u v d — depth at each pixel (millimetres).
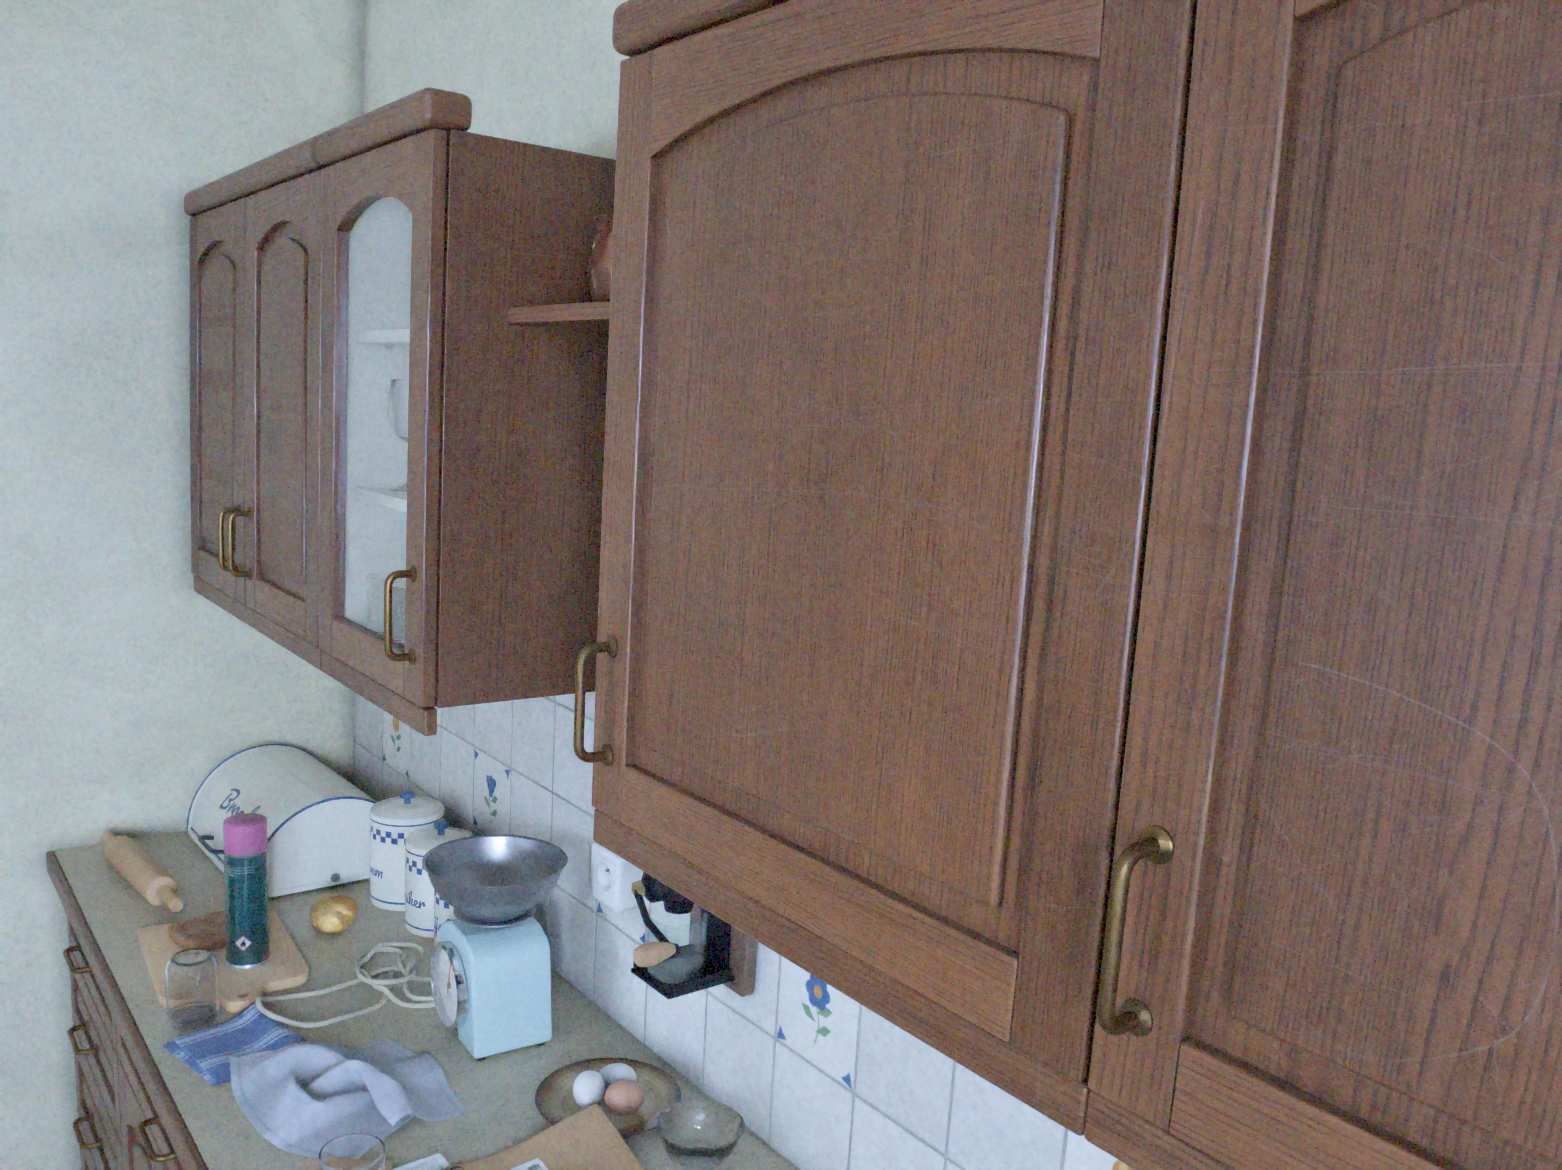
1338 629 604
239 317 2096
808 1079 1496
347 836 2296
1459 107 546
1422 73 558
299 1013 1829
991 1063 804
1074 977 742
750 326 968
